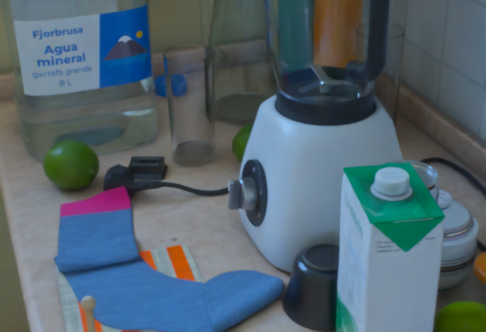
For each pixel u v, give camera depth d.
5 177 1.112
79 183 1.054
